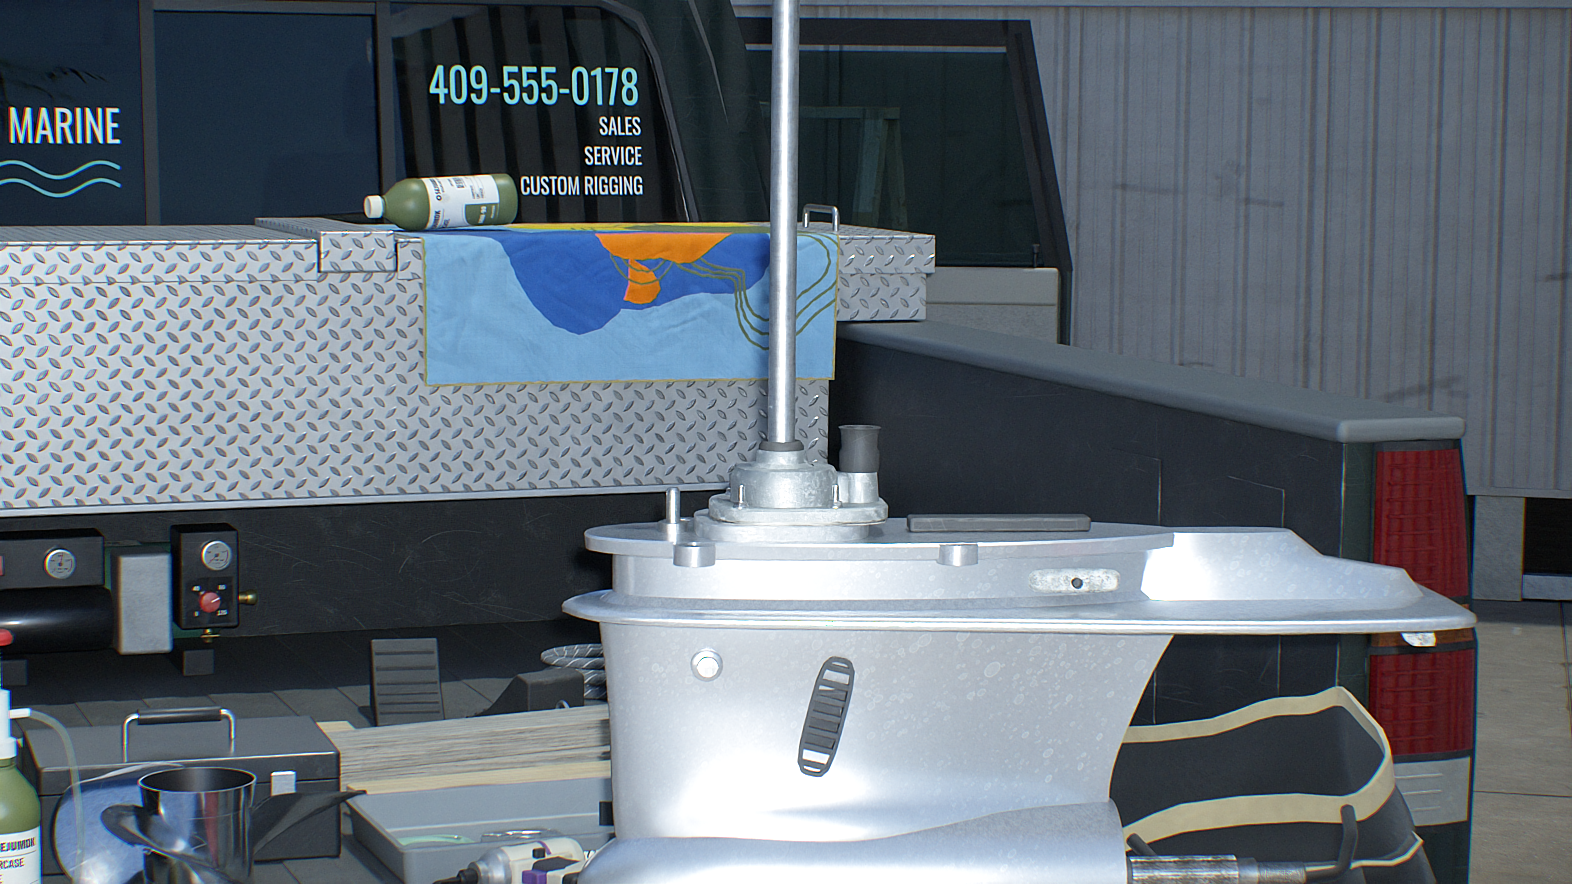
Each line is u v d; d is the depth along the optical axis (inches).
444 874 141.68
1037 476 172.22
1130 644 100.16
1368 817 129.98
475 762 161.24
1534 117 437.17
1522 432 442.06
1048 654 99.59
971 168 456.30
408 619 209.92
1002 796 99.74
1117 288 452.73
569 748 164.50
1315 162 444.14
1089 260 453.71
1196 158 448.61
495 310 188.18
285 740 148.84
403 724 163.26
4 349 178.57
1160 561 99.69
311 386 185.23
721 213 219.74
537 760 162.74
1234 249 448.65
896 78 457.47
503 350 188.62
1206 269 449.94
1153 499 158.99
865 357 195.49
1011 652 99.25
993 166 455.24
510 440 190.01
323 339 185.19
